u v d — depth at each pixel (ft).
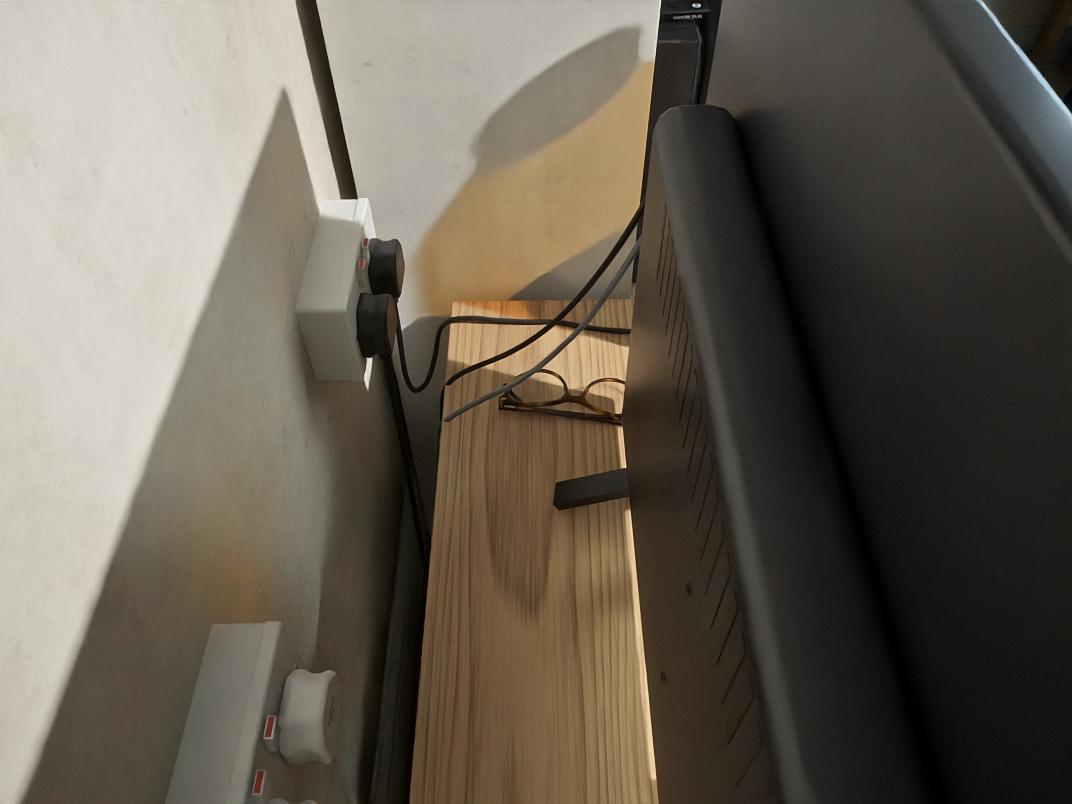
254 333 1.787
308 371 2.203
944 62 0.709
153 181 1.323
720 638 0.954
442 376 3.203
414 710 3.576
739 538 0.893
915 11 0.763
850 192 0.921
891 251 0.816
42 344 1.022
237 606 1.667
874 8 0.850
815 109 1.033
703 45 4.102
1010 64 0.683
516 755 1.856
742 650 0.850
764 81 1.260
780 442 0.950
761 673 0.801
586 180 2.515
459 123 2.364
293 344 2.071
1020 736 0.606
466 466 2.374
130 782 1.226
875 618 0.815
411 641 3.595
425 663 1.996
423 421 3.418
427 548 4.091
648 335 1.549
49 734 1.026
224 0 1.637
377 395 3.144
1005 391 0.620
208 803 1.336
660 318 1.395
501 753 1.859
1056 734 0.564
